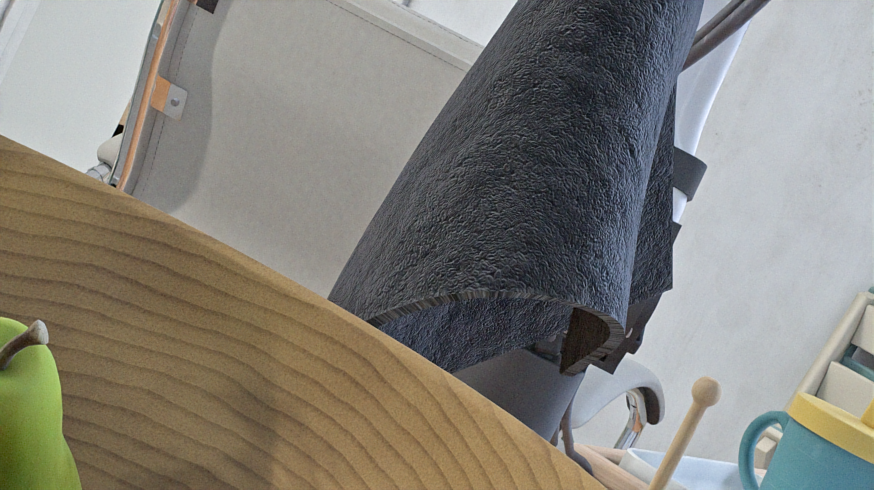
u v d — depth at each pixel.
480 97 0.541
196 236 0.494
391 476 0.464
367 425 0.473
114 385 0.484
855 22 3.017
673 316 3.090
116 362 0.486
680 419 3.057
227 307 0.490
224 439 0.479
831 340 2.855
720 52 0.920
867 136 2.980
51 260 0.488
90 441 0.476
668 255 0.684
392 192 0.556
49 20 4.270
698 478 1.221
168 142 2.078
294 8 1.975
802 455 1.122
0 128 4.301
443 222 0.519
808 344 2.975
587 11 0.540
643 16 0.545
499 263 0.508
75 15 4.326
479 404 0.461
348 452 0.471
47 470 0.383
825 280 2.978
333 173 1.987
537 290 0.506
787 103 3.051
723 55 0.921
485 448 0.454
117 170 2.088
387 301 0.515
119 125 7.508
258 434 0.479
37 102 4.356
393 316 0.514
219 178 2.058
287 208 2.026
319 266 2.026
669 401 3.071
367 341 0.480
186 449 0.478
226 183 2.055
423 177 0.538
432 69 1.919
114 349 0.487
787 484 1.125
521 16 0.554
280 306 0.488
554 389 0.930
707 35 0.774
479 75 0.551
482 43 3.336
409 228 0.527
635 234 0.543
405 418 0.469
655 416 2.297
